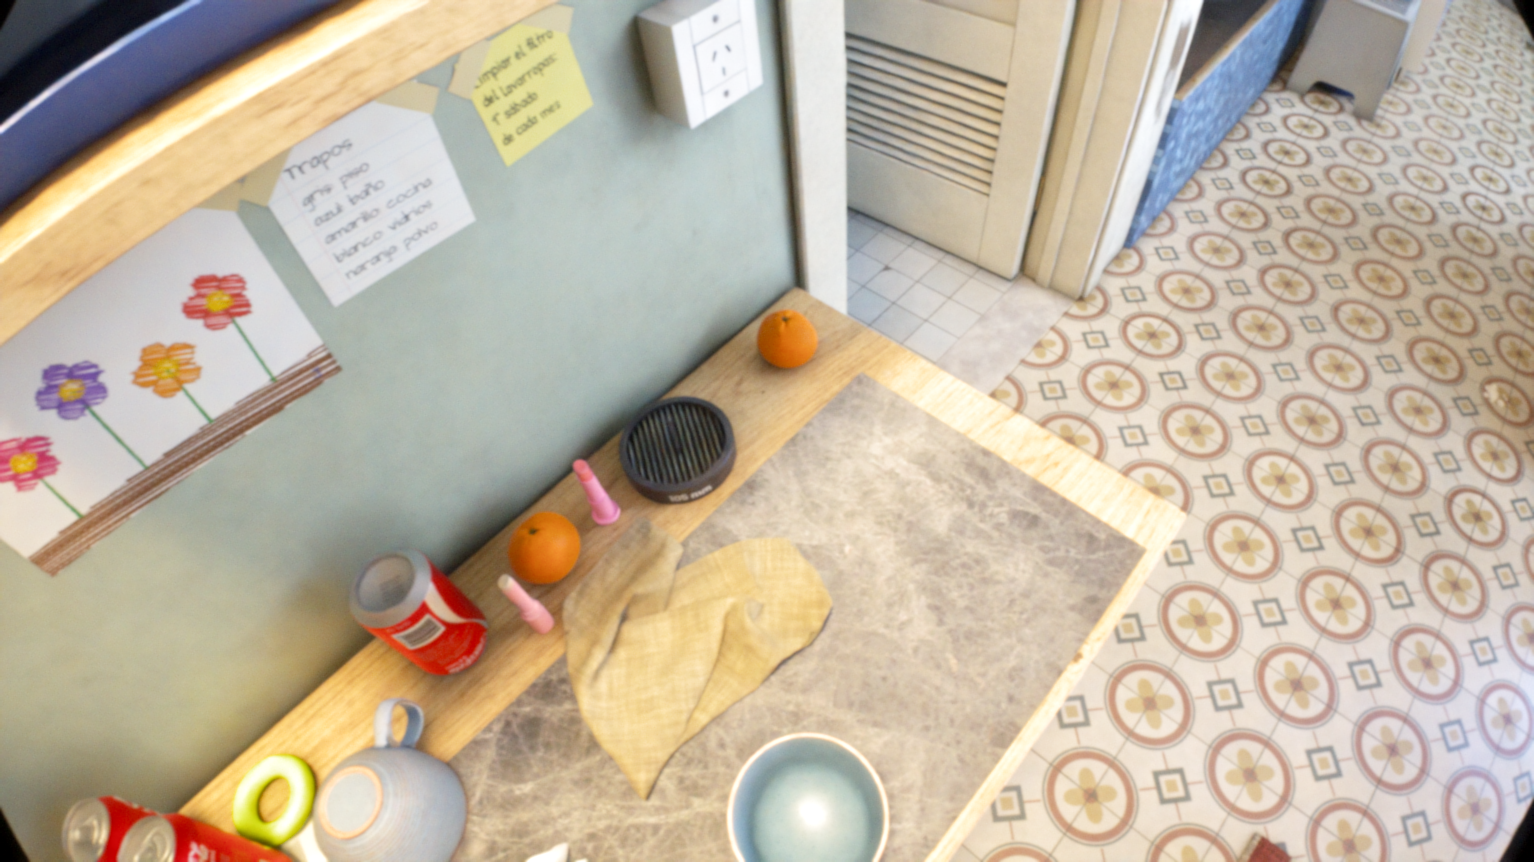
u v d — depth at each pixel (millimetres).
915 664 540
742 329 777
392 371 488
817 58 614
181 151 164
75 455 353
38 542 355
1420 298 1715
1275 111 2235
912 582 579
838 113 677
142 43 157
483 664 572
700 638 550
